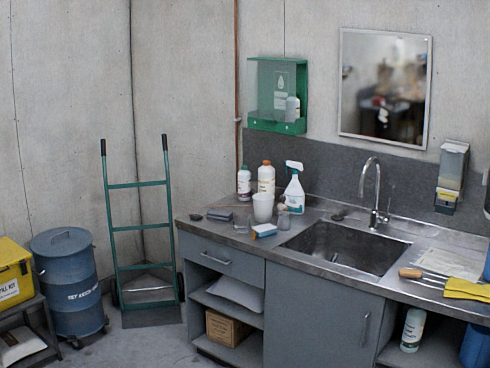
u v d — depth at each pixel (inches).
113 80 120.49
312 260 78.27
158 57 116.89
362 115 87.04
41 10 98.16
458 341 76.86
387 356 75.32
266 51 97.02
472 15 68.82
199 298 100.04
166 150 115.31
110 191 127.46
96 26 111.99
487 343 66.13
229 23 100.76
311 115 94.69
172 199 127.36
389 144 85.84
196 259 94.58
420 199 84.41
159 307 126.25
